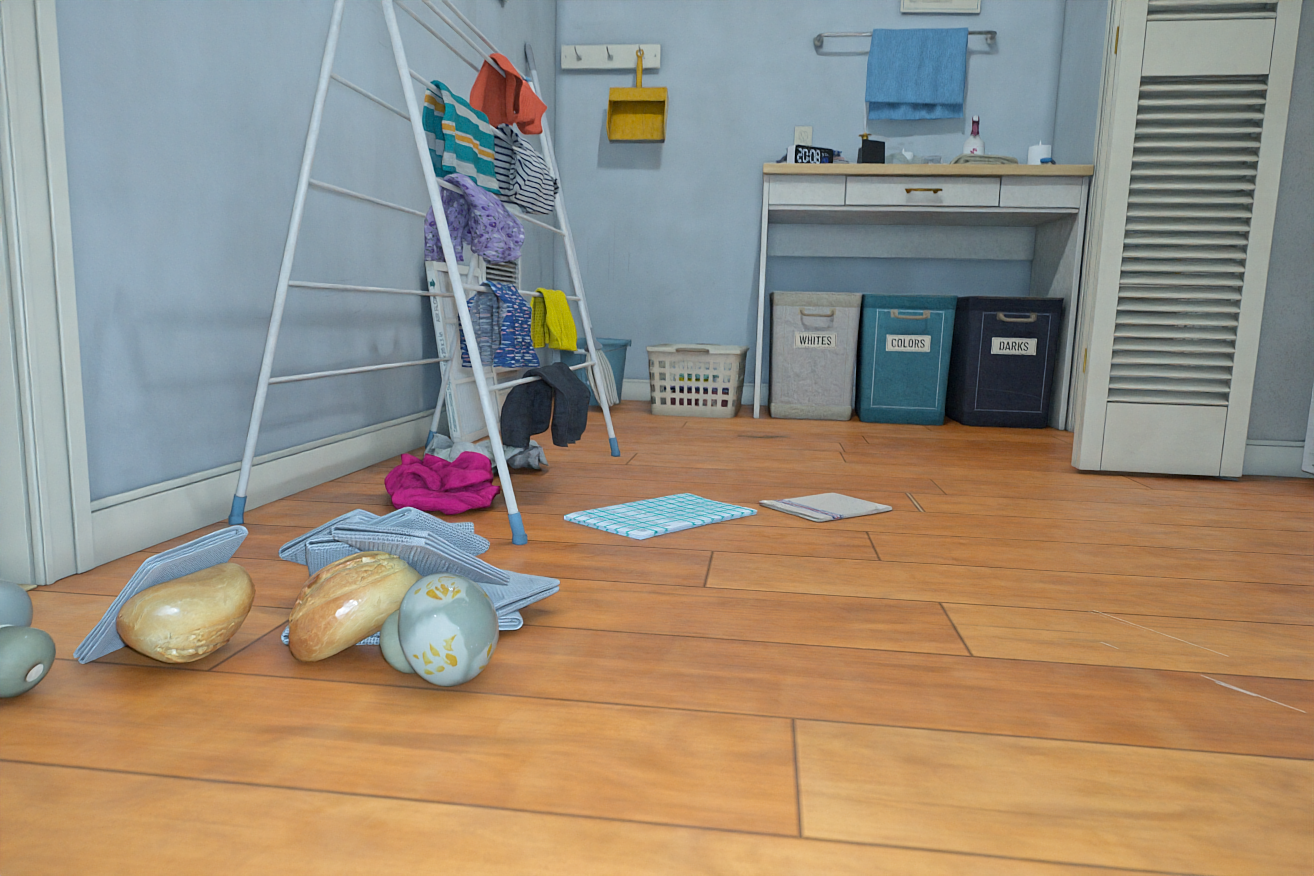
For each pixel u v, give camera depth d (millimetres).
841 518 1650
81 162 1193
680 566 1312
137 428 1323
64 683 857
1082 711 853
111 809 646
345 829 629
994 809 676
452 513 1596
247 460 1476
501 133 1818
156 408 1363
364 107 2006
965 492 1946
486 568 980
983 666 958
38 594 1114
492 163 1680
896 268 3660
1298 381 2247
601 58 3652
